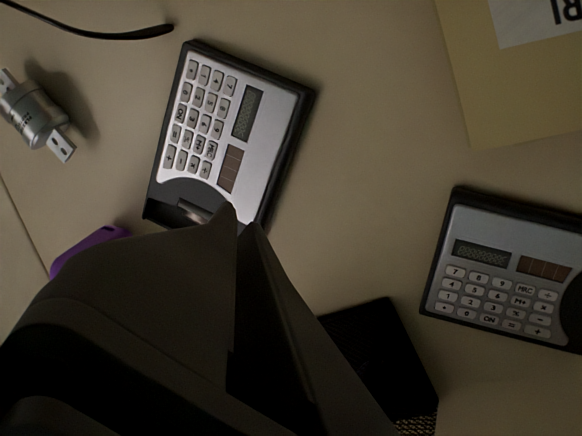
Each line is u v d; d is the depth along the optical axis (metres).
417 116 0.244
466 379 0.291
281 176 0.268
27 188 0.336
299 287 0.300
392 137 0.251
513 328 0.257
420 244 0.268
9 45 0.297
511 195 0.244
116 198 0.316
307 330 0.087
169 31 0.257
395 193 0.262
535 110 0.210
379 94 0.245
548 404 0.281
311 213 0.280
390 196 0.263
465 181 0.249
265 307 0.092
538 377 0.277
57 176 0.324
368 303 0.286
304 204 0.279
